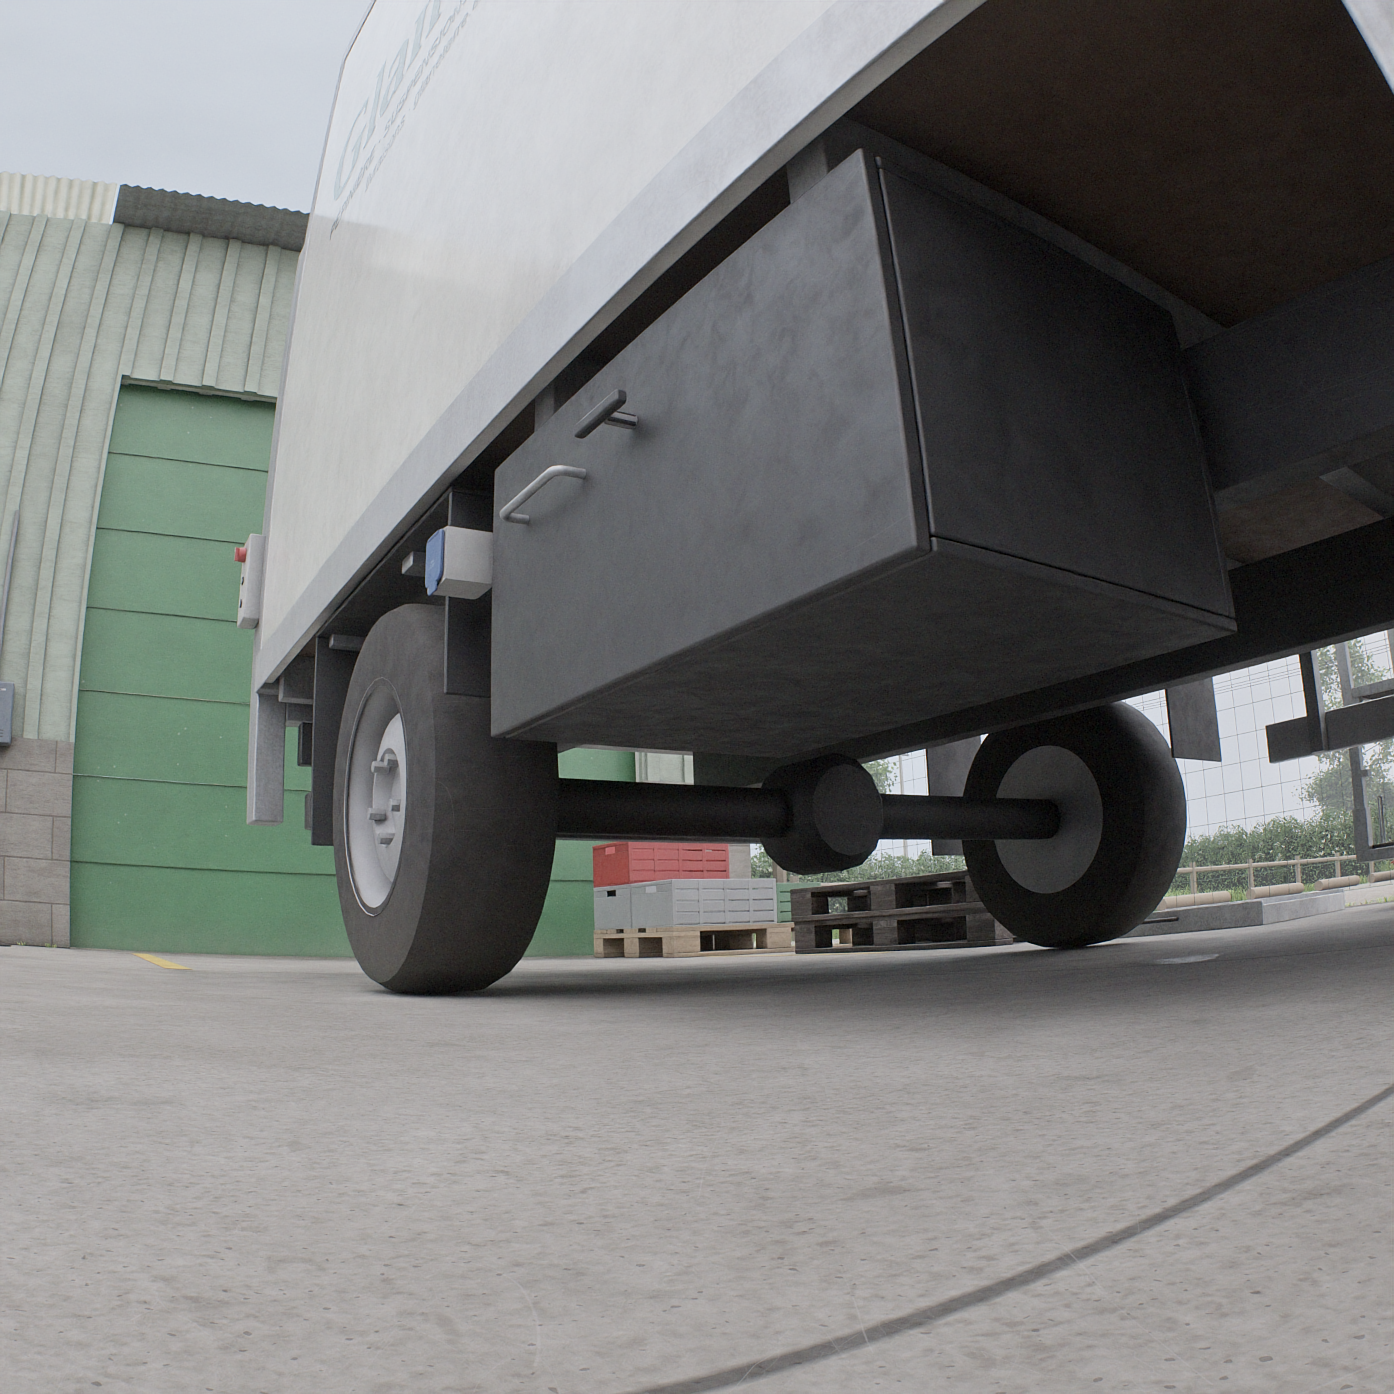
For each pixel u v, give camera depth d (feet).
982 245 2.992
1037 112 3.076
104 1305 0.697
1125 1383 0.557
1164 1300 0.694
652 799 7.191
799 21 2.914
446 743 5.521
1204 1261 0.764
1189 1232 0.855
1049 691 7.909
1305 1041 1.888
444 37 6.839
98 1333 0.633
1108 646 3.490
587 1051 3.002
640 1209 1.173
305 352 9.485
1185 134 3.080
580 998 5.785
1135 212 3.579
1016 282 3.041
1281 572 6.207
